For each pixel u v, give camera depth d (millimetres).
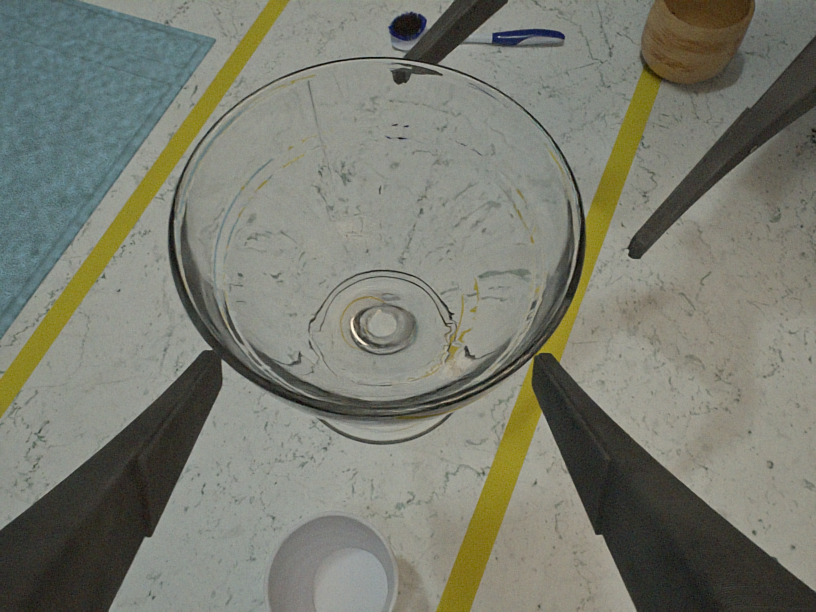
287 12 720
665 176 606
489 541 475
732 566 85
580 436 127
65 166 635
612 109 643
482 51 683
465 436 509
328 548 456
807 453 493
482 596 459
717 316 544
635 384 521
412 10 713
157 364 545
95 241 600
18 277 583
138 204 616
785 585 81
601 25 692
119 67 689
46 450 517
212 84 678
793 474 487
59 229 603
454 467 499
